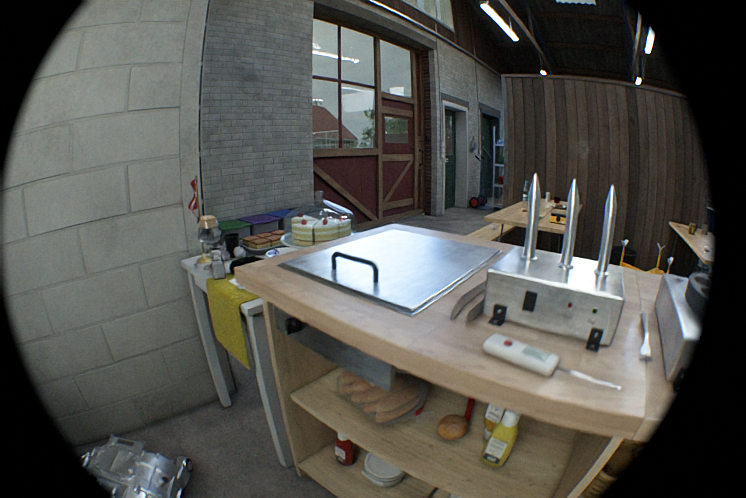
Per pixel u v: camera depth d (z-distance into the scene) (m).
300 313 0.612
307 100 3.510
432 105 5.538
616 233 2.545
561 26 5.638
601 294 0.378
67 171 0.818
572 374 0.325
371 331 0.500
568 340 0.415
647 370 0.283
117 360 1.044
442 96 5.597
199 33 1.098
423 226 5.230
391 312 0.560
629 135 2.235
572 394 0.298
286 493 0.928
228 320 0.941
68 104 0.754
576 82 2.511
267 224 2.999
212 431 1.220
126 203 1.042
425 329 0.499
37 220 0.735
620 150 2.352
